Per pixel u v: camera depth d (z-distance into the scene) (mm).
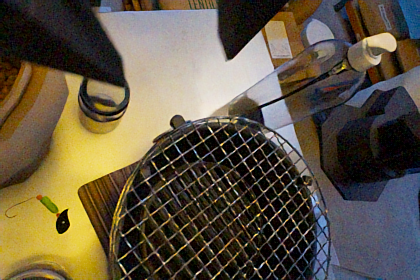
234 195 447
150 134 429
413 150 490
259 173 395
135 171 279
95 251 368
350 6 2052
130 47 442
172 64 468
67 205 365
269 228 406
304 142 1767
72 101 391
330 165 565
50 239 350
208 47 505
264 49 561
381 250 1876
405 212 2057
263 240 408
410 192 2126
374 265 1823
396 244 1950
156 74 452
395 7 2092
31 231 343
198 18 508
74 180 374
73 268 354
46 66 54
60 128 378
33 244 342
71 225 362
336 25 2129
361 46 291
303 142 1764
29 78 189
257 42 557
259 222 409
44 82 186
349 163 559
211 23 518
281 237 390
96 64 59
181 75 471
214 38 515
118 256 264
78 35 55
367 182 602
